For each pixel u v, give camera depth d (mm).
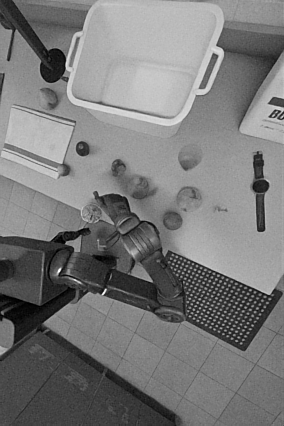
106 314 1761
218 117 588
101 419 1333
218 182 603
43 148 788
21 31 602
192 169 624
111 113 535
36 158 803
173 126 536
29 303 598
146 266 402
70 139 750
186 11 460
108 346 1783
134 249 373
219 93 582
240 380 1449
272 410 1398
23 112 803
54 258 547
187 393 1586
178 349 1578
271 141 552
